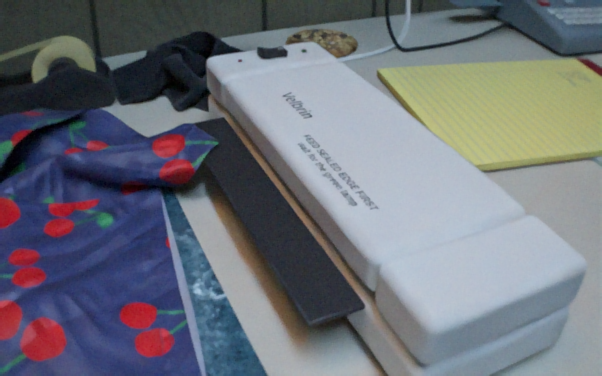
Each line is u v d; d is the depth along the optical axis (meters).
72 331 0.344
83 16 0.685
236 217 0.457
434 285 0.291
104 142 0.536
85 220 0.440
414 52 0.742
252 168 0.440
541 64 0.702
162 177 0.454
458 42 0.772
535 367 0.338
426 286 0.290
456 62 0.720
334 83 0.480
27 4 0.647
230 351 0.347
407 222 0.332
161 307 0.372
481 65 0.689
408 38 0.784
